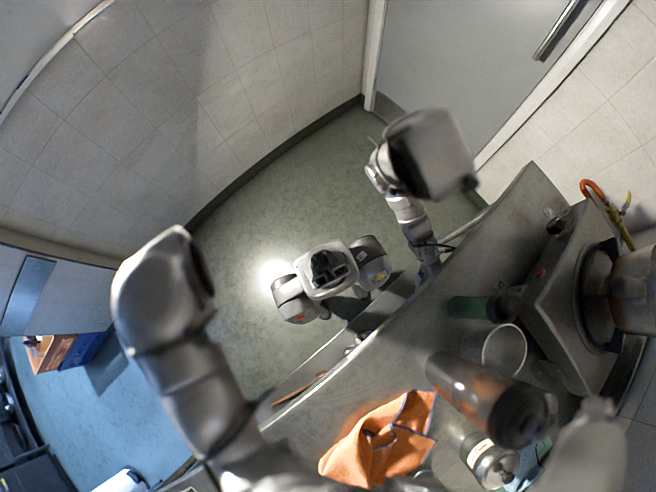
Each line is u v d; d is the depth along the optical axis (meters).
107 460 0.940
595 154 0.531
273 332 1.204
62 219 0.550
